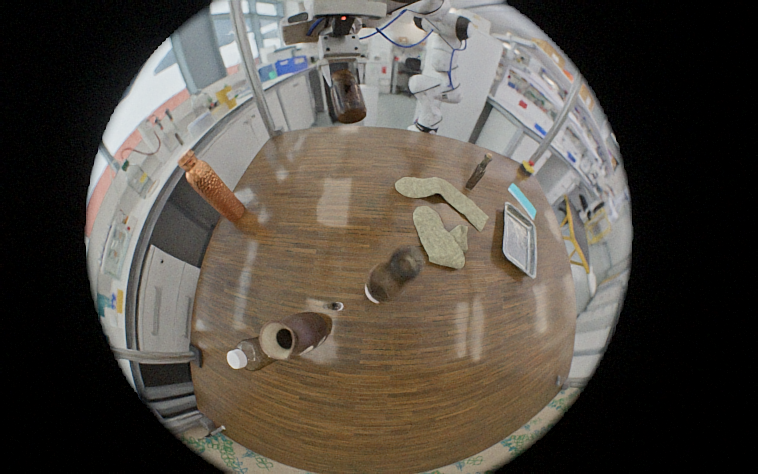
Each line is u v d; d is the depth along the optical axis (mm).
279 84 867
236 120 614
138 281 174
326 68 145
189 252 843
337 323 288
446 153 535
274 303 303
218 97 438
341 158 509
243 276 328
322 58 135
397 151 527
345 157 511
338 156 515
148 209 221
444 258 315
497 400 146
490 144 1074
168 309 280
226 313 282
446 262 315
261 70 958
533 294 272
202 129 405
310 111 1698
